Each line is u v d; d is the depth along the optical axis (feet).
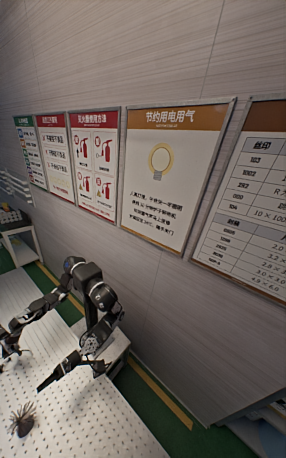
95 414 1.978
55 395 2.081
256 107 1.286
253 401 2.440
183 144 1.741
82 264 2.559
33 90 3.200
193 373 3.180
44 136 3.539
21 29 2.774
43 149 3.781
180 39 1.448
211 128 1.528
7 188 6.683
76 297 6.199
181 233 2.167
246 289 1.861
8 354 2.086
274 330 1.849
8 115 4.378
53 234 5.516
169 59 1.556
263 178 1.416
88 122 2.532
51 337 2.705
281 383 2.033
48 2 2.216
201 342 2.708
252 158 1.415
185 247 2.223
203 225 1.916
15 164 5.430
